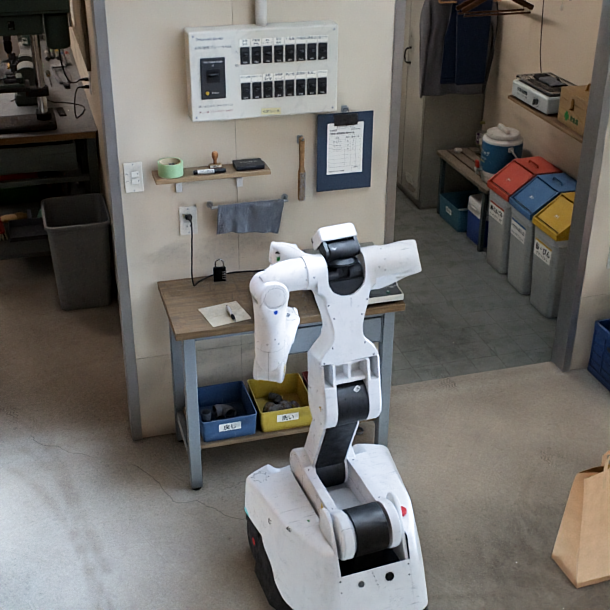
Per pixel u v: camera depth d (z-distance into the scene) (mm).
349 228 2994
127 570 3556
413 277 5696
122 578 3520
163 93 3619
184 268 3964
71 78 6189
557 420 4428
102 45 3471
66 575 3530
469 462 4146
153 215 3823
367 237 4144
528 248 5367
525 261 5412
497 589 3493
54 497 3913
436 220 6445
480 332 5132
